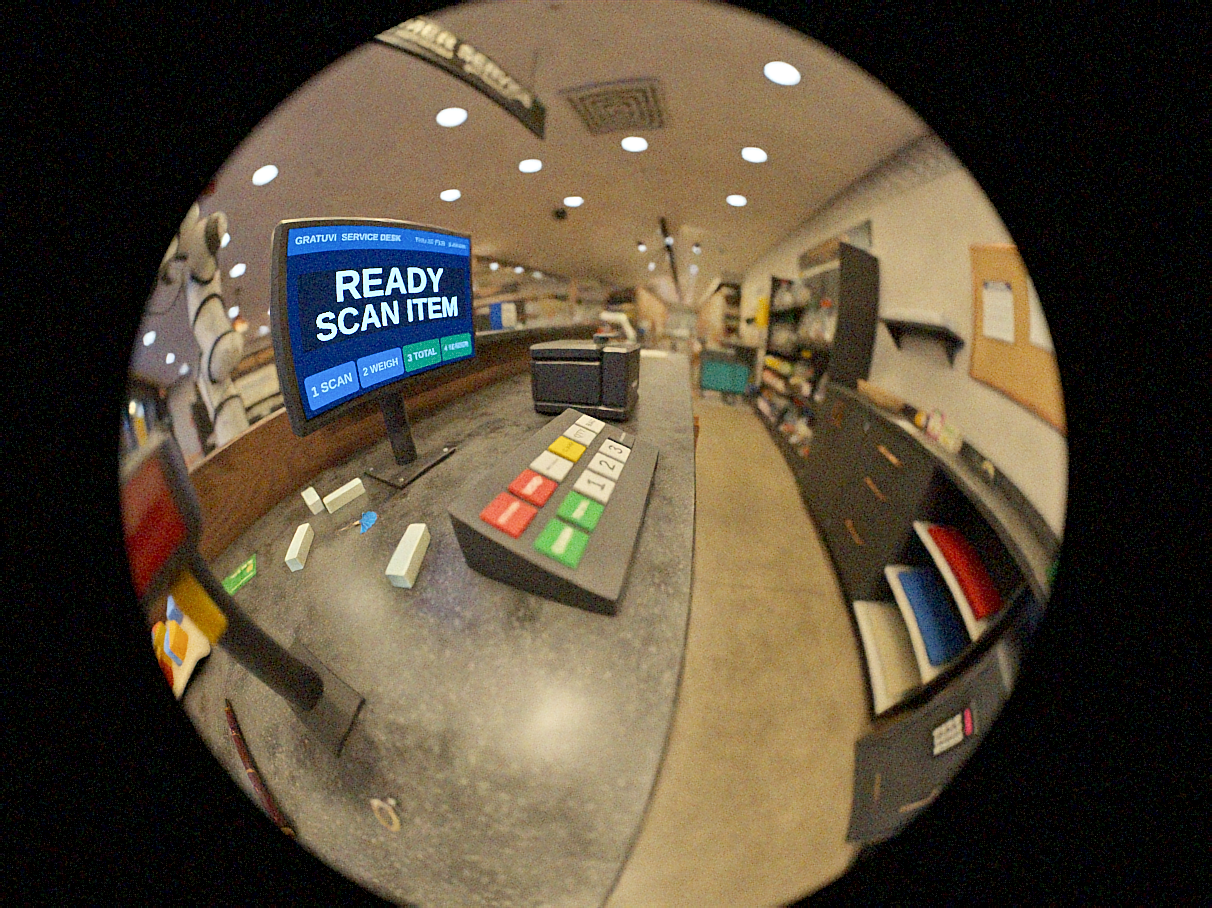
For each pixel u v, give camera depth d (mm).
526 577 187
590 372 476
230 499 156
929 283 438
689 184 1755
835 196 963
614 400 487
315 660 97
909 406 849
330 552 200
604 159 1450
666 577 208
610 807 64
